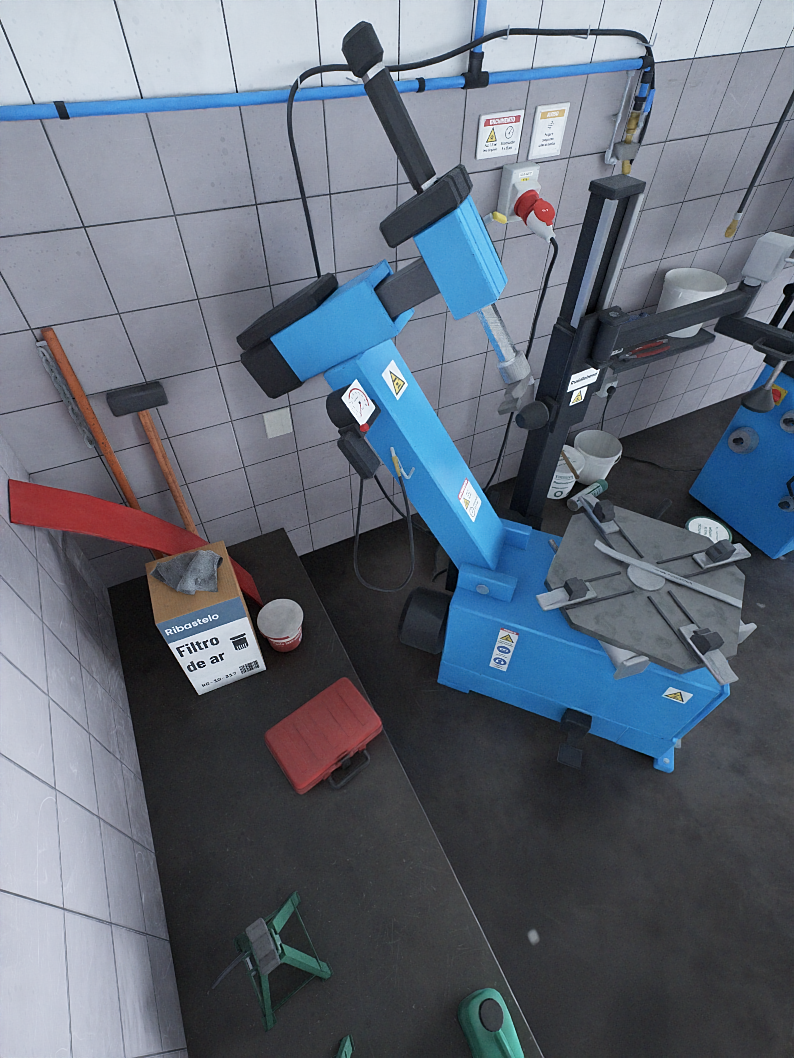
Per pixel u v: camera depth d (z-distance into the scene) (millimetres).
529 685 1741
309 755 1511
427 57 1313
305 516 2204
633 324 1335
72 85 1071
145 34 1070
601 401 2630
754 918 1524
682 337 2210
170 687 1719
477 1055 1092
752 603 2230
